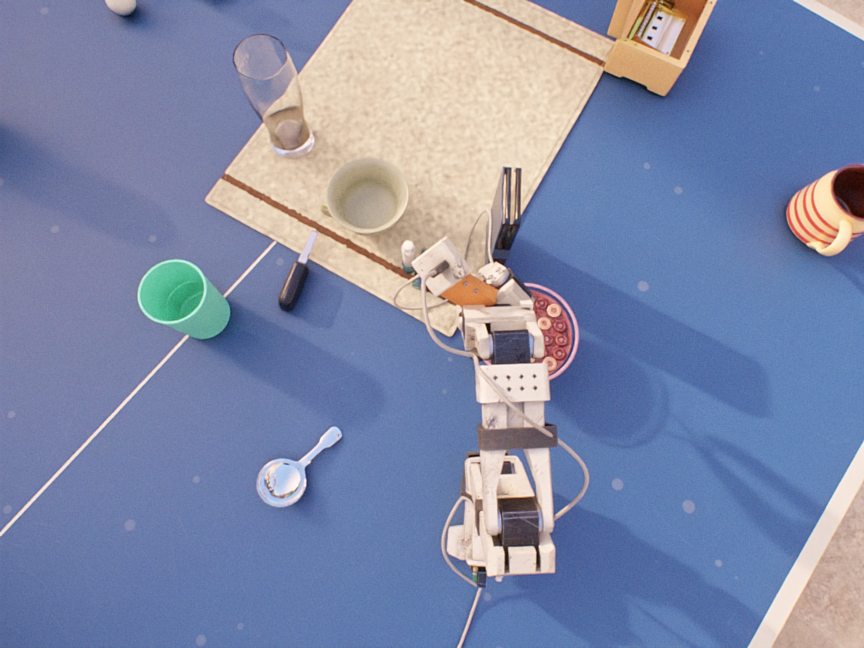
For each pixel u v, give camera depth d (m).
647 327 0.728
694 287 0.743
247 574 0.643
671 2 0.814
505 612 0.637
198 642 0.625
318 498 0.666
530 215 0.767
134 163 0.777
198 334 0.687
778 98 0.821
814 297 0.742
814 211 0.717
